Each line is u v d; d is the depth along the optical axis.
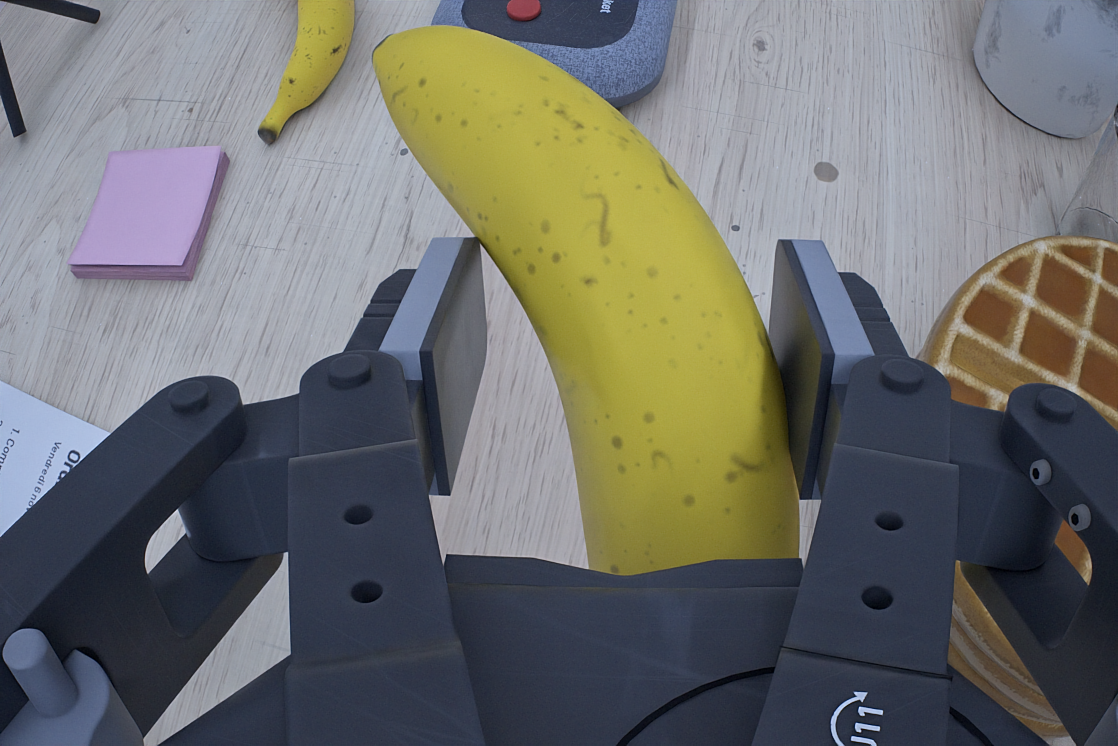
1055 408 0.084
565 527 0.358
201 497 0.094
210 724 0.058
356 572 0.064
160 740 0.319
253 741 0.057
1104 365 0.260
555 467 0.370
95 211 0.432
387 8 0.500
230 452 0.093
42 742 0.061
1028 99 0.430
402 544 0.067
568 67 0.425
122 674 0.077
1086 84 0.393
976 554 0.092
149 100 0.479
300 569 0.065
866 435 0.085
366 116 0.460
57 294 0.420
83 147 0.467
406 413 0.092
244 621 0.343
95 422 0.386
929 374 0.094
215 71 0.485
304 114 0.464
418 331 0.109
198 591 0.095
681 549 0.117
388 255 0.419
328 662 0.055
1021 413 0.086
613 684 0.062
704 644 0.065
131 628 0.079
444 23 0.442
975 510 0.090
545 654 0.065
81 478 0.082
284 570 0.353
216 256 0.424
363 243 0.423
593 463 0.125
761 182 0.431
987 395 0.256
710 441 0.116
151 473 0.083
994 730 0.054
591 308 0.120
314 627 0.060
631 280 0.118
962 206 0.422
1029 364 0.260
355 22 0.496
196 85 0.481
